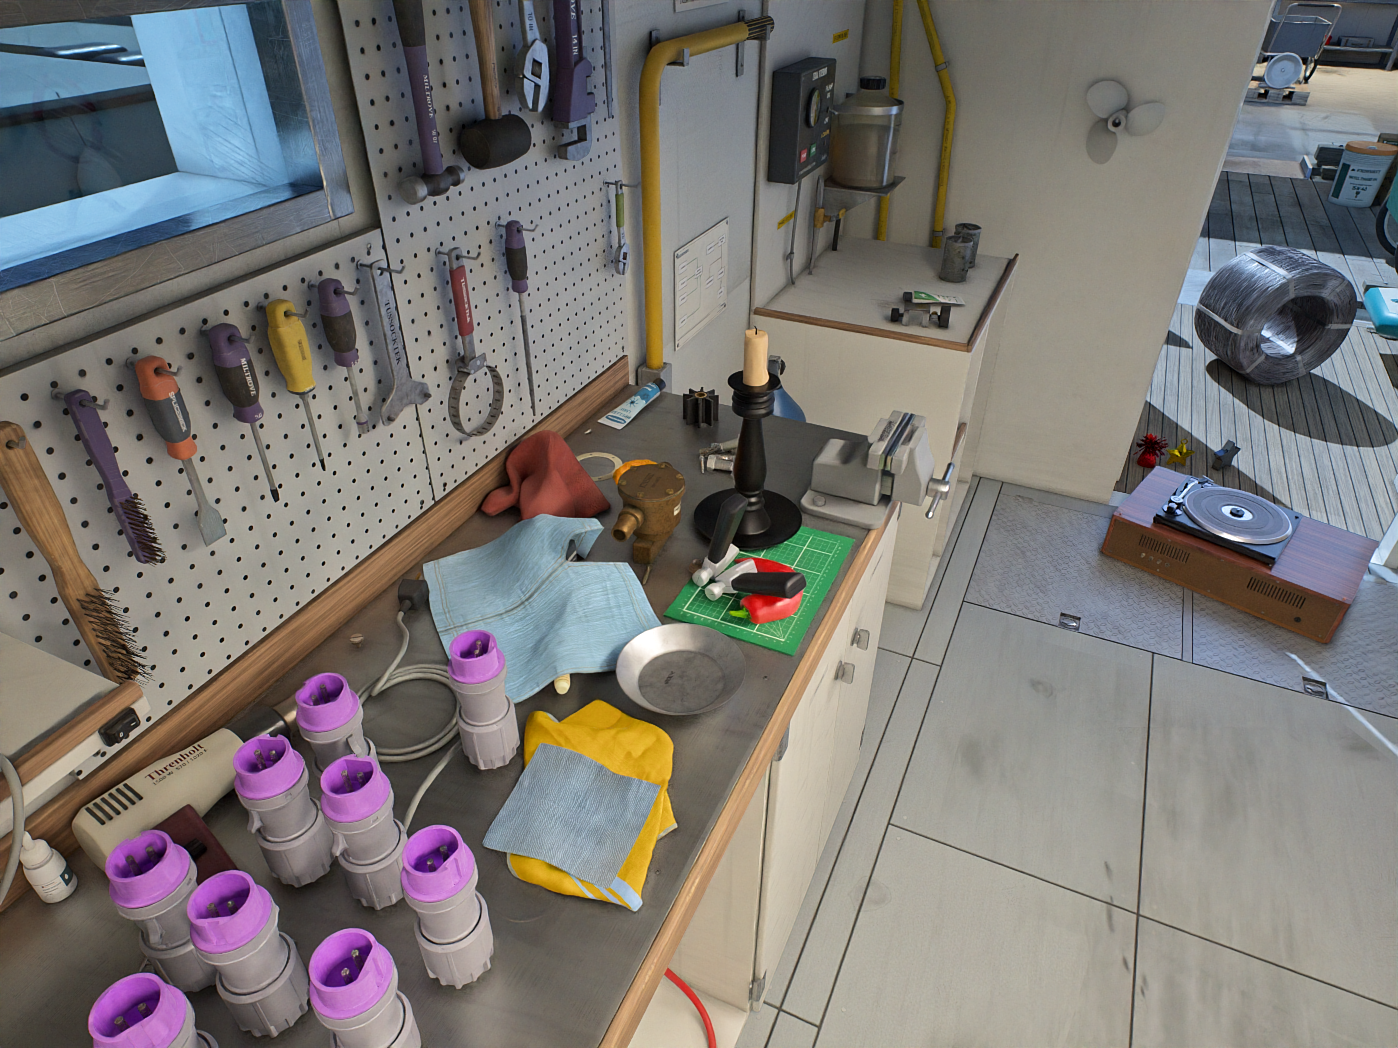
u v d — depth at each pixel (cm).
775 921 145.9
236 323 89.3
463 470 130.4
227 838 88.8
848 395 229.9
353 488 110.4
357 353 100.7
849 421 233.7
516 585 118.8
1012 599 261.0
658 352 174.7
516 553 119.7
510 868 85.9
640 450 152.3
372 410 110.1
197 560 92.1
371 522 115.0
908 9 251.3
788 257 237.6
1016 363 291.0
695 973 154.0
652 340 173.0
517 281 126.0
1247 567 250.5
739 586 116.5
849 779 192.7
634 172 158.1
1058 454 301.2
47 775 61.0
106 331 78.6
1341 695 230.1
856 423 233.2
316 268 96.8
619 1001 76.0
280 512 100.6
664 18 154.4
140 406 82.2
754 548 127.1
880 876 186.4
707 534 129.8
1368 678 235.3
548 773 93.4
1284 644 245.9
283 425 98.0
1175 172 244.9
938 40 248.9
